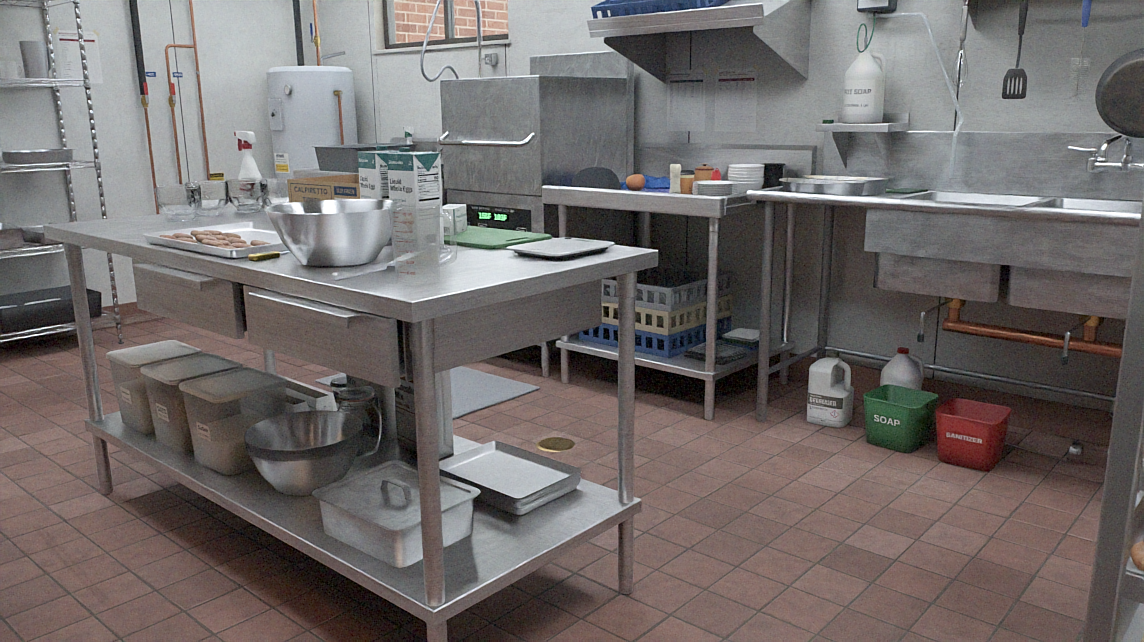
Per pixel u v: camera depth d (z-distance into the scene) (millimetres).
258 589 2367
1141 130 2787
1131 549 934
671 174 3537
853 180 3329
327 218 1866
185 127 5447
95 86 5034
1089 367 3280
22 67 4751
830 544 2575
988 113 3353
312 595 2335
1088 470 3067
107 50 5054
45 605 2303
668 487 2973
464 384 4088
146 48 5210
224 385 2486
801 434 3436
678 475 3067
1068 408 3345
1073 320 3287
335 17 5903
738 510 2796
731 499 2876
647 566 2466
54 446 3402
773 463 3160
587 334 4118
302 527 2143
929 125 3504
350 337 1751
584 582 2385
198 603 2304
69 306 4713
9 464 3233
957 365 3599
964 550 2529
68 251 2768
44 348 4828
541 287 1846
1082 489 2919
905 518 2729
